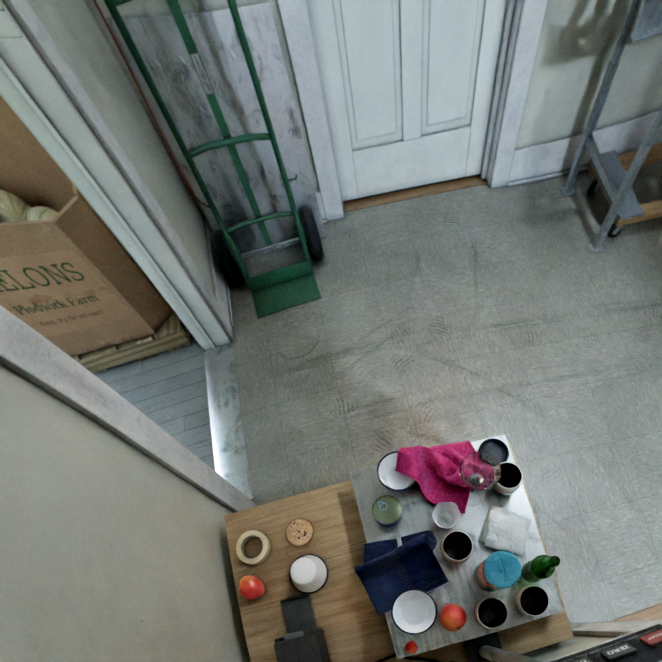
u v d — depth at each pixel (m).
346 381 1.811
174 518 1.003
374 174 1.954
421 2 1.501
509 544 1.114
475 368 1.824
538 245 1.992
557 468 1.724
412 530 1.147
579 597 1.614
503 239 1.999
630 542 1.659
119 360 1.807
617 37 1.690
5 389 0.571
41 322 1.545
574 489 1.705
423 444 1.745
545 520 1.678
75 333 1.625
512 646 1.159
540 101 1.784
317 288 1.923
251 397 1.799
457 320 1.881
